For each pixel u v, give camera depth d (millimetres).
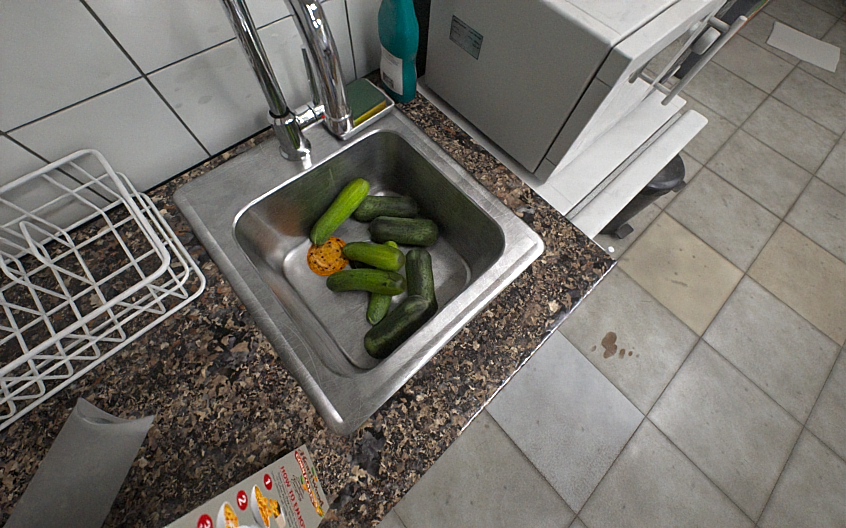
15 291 426
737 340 1361
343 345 584
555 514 1076
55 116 364
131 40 362
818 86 2096
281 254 629
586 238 512
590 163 628
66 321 415
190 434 372
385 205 650
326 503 349
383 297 585
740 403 1257
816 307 1445
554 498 1094
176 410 381
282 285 544
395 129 579
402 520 1046
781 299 1451
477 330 441
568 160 571
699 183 1701
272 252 597
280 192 524
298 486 305
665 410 1230
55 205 428
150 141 451
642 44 372
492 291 462
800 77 2124
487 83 541
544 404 1214
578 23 381
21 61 318
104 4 328
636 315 1380
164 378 395
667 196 1653
